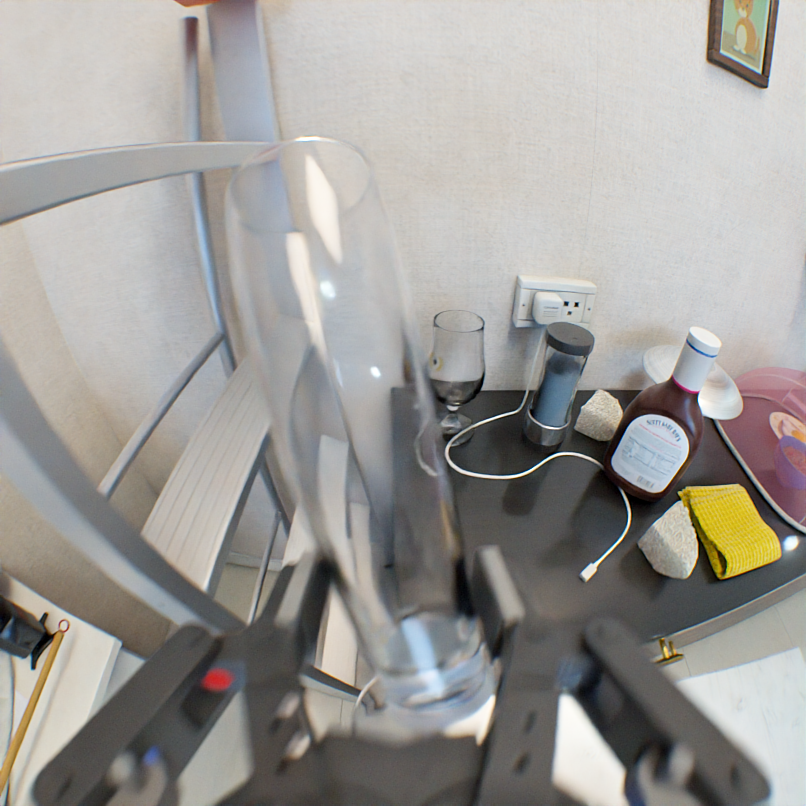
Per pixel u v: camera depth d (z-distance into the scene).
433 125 0.354
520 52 0.279
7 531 0.357
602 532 0.355
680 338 0.510
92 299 0.500
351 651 0.523
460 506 0.408
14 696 0.155
